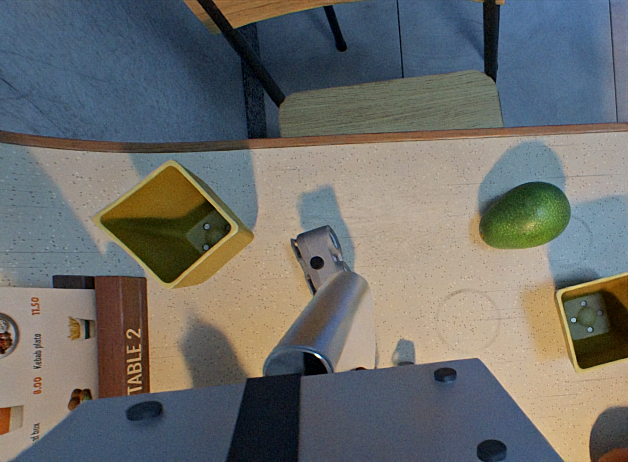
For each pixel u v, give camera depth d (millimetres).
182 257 501
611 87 1315
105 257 521
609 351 523
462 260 555
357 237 543
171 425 102
